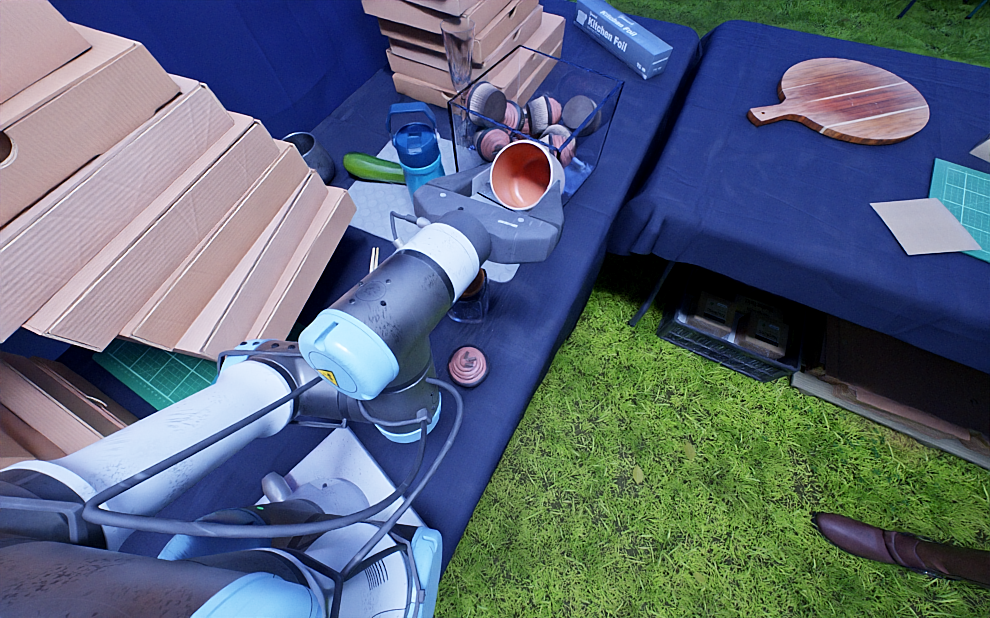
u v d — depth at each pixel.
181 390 0.545
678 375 1.245
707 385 1.231
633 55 0.863
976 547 0.997
